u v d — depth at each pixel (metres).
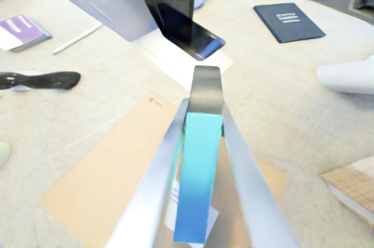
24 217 0.149
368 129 0.239
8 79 0.142
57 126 0.195
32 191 0.159
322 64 0.308
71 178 0.167
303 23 0.355
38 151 0.179
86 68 0.246
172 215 0.159
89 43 0.275
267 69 0.285
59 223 0.149
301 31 0.338
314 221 0.170
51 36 0.270
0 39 0.242
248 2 0.407
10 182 0.162
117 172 0.174
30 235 0.143
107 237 0.146
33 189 0.160
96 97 0.222
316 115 0.243
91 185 0.165
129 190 0.166
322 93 0.268
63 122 0.199
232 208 0.166
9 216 0.148
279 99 0.252
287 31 0.332
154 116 0.212
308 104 0.253
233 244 0.151
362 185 0.170
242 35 0.331
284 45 0.327
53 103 0.211
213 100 0.063
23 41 0.245
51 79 0.188
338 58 0.322
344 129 0.235
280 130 0.223
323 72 0.277
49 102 0.211
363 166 0.198
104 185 0.166
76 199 0.158
